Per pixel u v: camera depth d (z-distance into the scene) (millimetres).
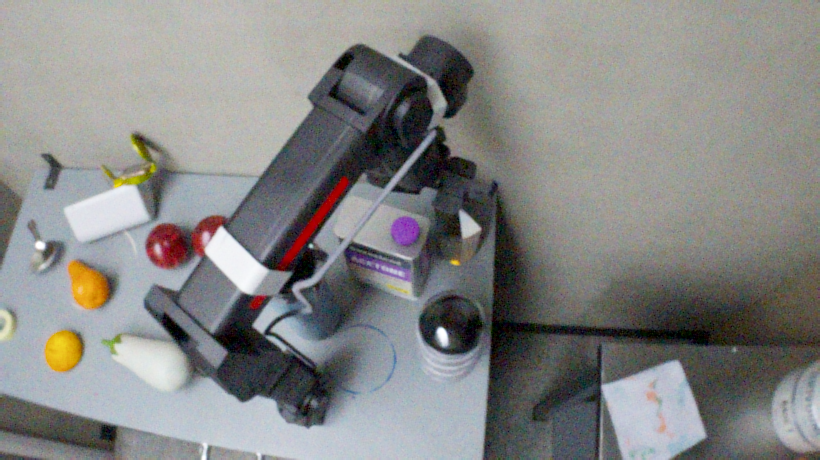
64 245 931
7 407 1114
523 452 1597
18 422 1151
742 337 1396
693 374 919
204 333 390
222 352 384
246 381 442
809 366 822
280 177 417
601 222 1021
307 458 776
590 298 1415
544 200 967
